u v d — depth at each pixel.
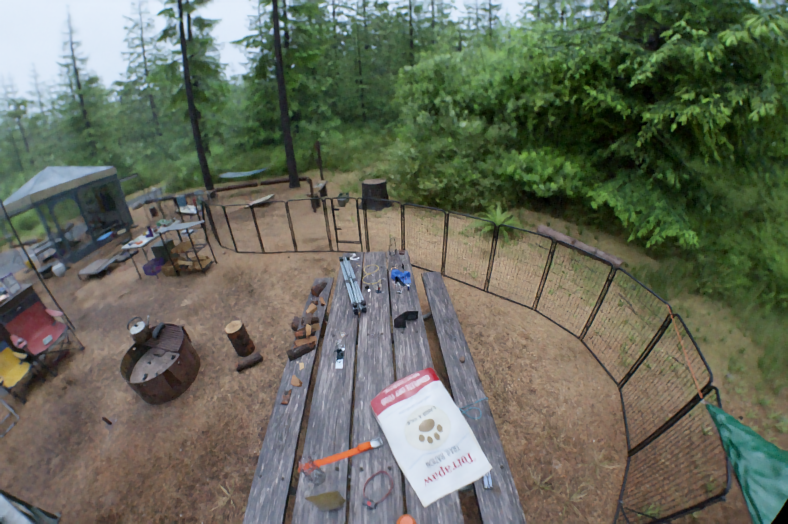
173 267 3.815
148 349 2.136
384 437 1.068
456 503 0.766
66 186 4.169
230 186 10.218
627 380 1.614
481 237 4.640
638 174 3.337
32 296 1.770
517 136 5.374
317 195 6.689
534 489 1.192
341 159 10.712
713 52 1.281
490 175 5.462
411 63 13.032
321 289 2.690
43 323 1.869
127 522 0.824
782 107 0.902
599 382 1.816
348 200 7.088
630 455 1.158
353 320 1.845
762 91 1.073
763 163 1.689
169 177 10.469
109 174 5.622
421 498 0.795
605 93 2.902
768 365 1.123
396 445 0.979
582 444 1.379
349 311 1.937
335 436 1.073
